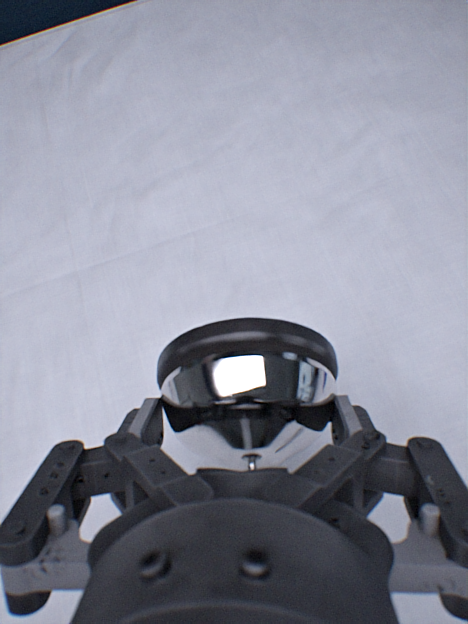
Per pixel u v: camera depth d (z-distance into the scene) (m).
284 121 0.466
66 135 0.491
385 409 0.352
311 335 0.211
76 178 0.467
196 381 0.201
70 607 0.324
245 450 0.203
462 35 0.486
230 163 0.453
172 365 0.216
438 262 0.392
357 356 0.369
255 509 0.104
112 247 0.432
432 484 0.153
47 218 0.452
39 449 0.368
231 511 0.103
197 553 0.092
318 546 0.098
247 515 0.102
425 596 0.304
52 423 0.375
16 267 0.435
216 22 0.532
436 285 0.384
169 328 0.395
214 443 0.205
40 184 0.469
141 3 0.559
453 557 0.130
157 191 0.450
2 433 0.376
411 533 0.142
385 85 0.470
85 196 0.457
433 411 0.347
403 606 0.303
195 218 0.434
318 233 0.414
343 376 0.365
